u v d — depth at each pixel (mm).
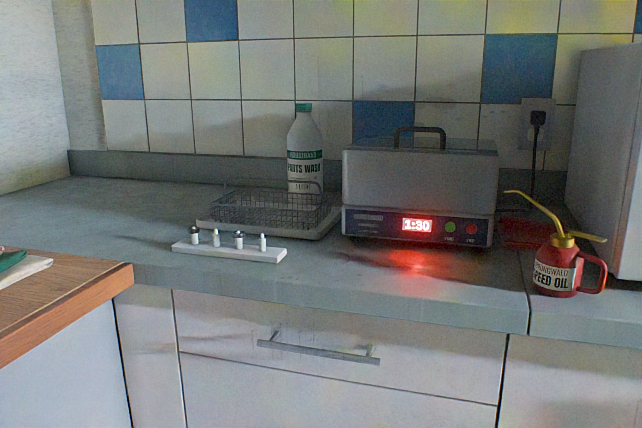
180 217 1085
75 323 829
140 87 1389
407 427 805
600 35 1031
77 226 1029
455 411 772
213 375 896
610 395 692
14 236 969
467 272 782
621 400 689
